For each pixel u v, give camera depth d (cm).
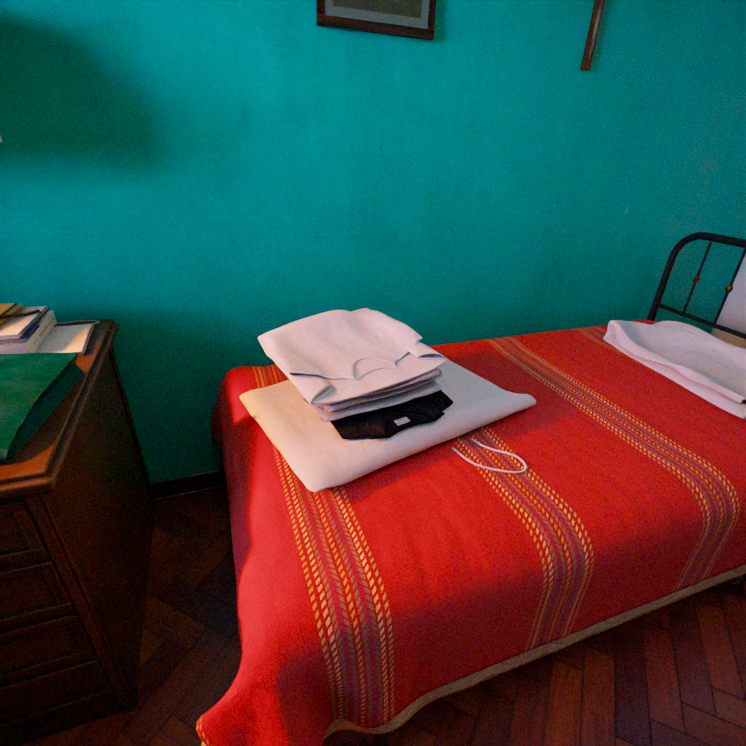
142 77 110.3
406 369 107.4
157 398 149.7
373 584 76.5
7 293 121.2
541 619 91.9
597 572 91.2
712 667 119.4
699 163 184.4
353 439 100.6
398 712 84.3
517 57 139.4
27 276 121.0
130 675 104.3
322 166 134.2
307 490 95.8
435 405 110.8
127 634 108.6
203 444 163.9
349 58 123.8
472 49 133.8
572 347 171.5
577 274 189.0
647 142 170.7
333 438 101.0
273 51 117.1
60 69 104.5
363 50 124.1
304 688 73.0
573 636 103.1
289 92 122.5
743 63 169.4
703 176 188.3
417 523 88.3
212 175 125.3
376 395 103.6
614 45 148.5
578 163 164.4
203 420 159.4
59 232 119.0
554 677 115.6
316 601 73.2
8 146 107.5
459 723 105.5
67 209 117.3
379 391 101.5
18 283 121.0
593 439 116.8
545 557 86.0
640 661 120.1
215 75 115.2
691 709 110.1
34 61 102.4
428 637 79.3
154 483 163.2
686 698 112.3
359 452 97.9
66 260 122.5
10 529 73.9
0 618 80.8
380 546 82.9
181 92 114.3
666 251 201.1
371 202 144.4
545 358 161.5
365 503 92.9
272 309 149.3
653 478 103.2
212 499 167.9
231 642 120.5
